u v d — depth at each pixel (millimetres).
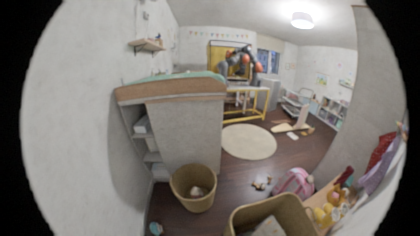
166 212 748
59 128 144
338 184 378
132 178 664
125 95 551
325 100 2324
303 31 1681
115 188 445
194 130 759
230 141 1696
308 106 1931
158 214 715
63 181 114
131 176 657
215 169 999
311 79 2935
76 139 239
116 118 571
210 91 631
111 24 320
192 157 882
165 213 738
